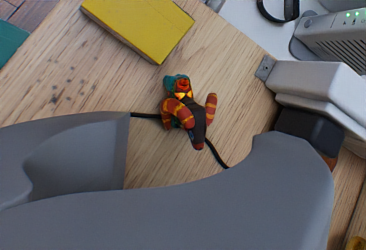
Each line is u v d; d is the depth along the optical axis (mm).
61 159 82
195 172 293
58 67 235
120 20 233
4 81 218
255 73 330
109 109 254
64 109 237
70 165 86
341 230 399
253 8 509
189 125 209
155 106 274
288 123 303
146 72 271
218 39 310
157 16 248
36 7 827
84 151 92
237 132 319
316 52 558
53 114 233
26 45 225
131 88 264
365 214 395
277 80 319
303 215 57
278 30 536
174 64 285
